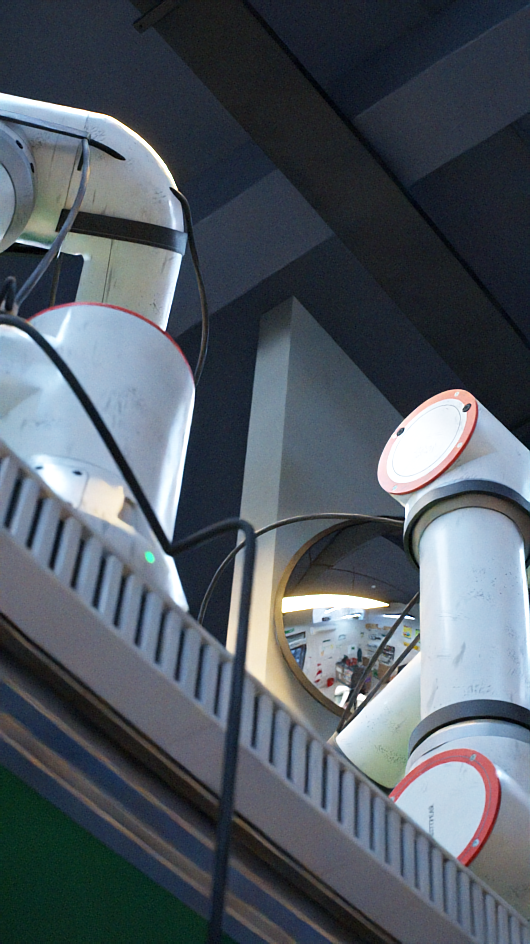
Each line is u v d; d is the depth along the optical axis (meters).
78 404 0.754
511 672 1.121
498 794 0.977
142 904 0.732
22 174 1.092
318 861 0.661
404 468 1.334
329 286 4.258
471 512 1.257
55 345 0.791
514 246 4.141
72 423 0.742
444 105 3.541
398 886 0.671
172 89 3.892
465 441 1.286
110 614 0.580
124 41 3.809
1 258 4.250
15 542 0.549
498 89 3.505
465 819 0.985
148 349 0.815
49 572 0.558
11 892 0.733
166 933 0.748
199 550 4.920
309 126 3.490
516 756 1.039
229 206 3.750
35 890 0.731
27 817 0.692
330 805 0.650
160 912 0.736
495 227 4.106
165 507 0.754
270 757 0.634
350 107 3.640
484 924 0.725
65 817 0.690
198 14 3.321
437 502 1.272
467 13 3.570
